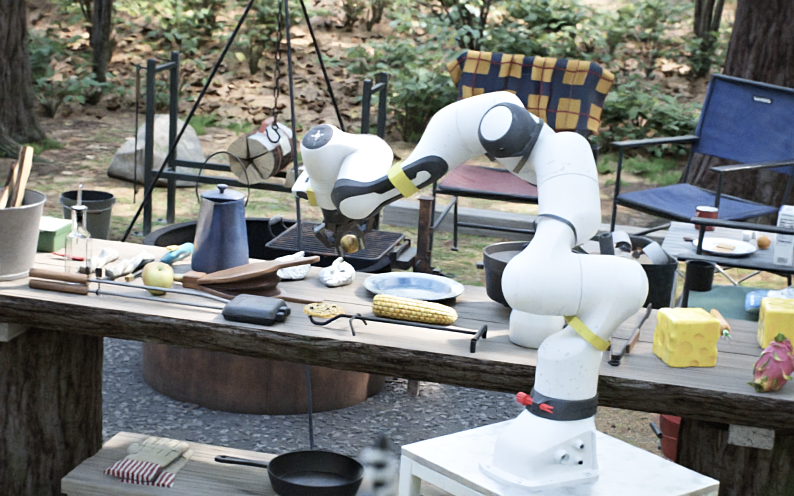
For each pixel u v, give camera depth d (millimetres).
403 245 5452
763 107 6937
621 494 2886
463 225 7421
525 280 2868
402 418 5307
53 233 3961
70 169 8659
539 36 11905
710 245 6035
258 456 4014
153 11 12590
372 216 3319
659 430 4730
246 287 3670
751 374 3396
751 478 3424
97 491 3787
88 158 8960
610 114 10202
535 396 2943
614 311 2890
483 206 8417
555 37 12028
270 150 7144
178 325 3527
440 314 3584
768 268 4957
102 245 4076
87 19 12517
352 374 5360
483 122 3060
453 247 7496
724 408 3288
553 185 2968
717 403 3286
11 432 3817
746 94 7005
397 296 3723
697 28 12835
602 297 2878
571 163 2978
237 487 3819
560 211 2936
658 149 9931
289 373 5235
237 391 5238
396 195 3260
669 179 9266
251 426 5150
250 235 5914
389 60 12564
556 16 12961
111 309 3561
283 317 3525
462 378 3413
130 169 8374
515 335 3483
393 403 5440
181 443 3995
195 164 7558
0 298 3616
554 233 2911
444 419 5323
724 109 7075
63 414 3850
